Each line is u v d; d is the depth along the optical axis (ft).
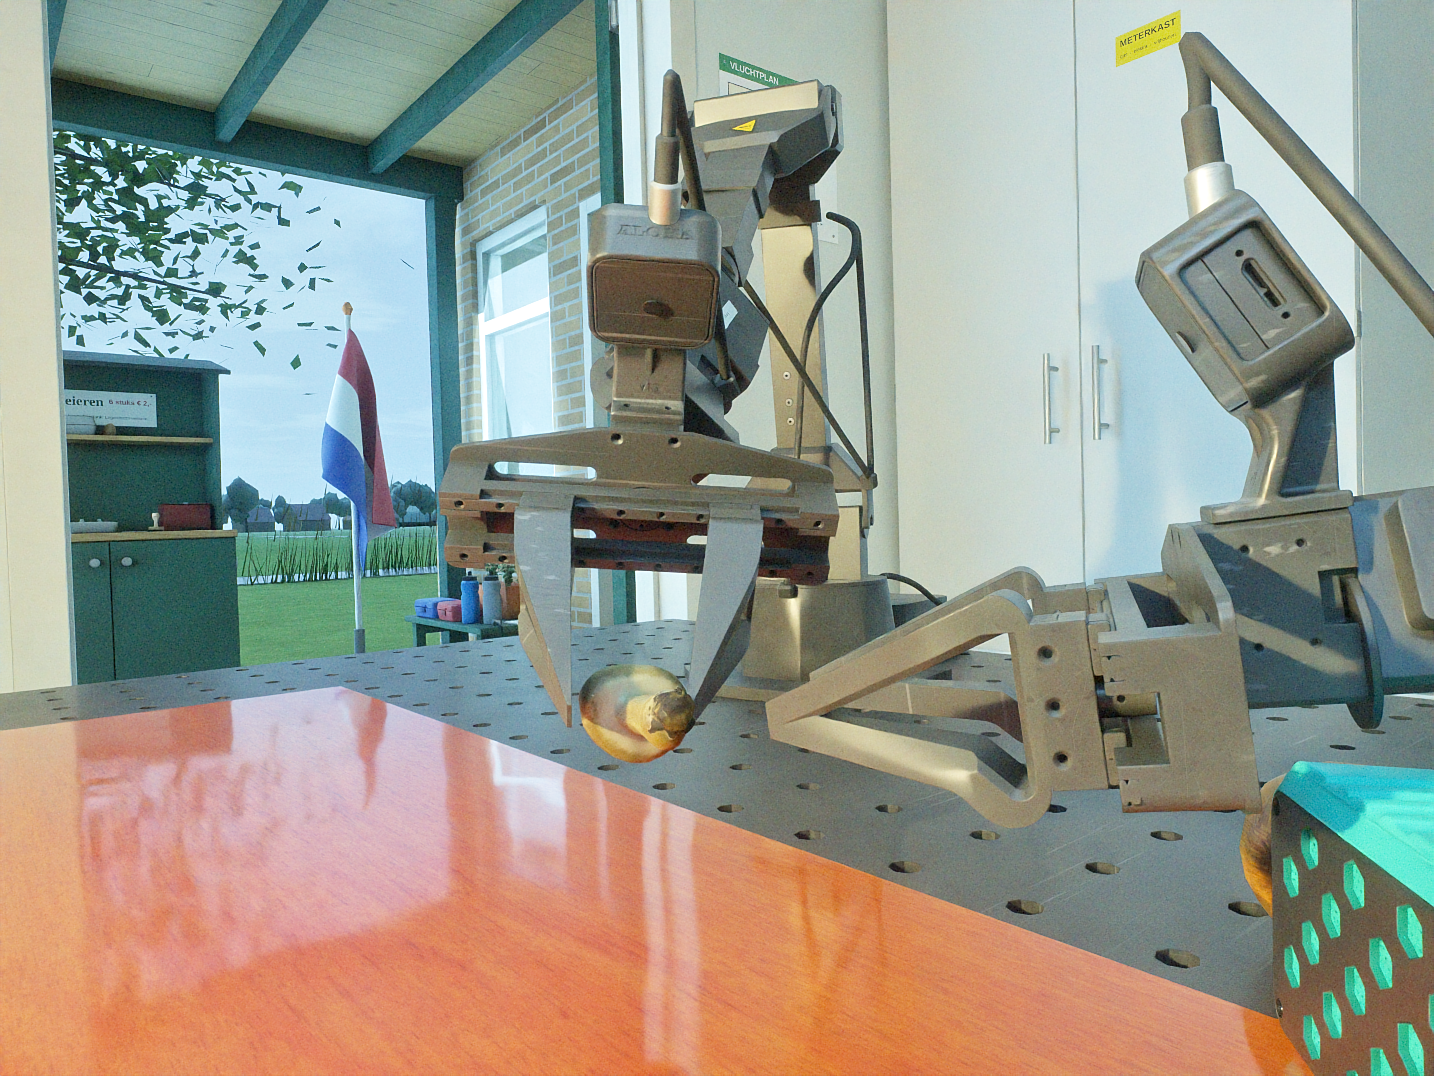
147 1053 0.808
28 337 3.580
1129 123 5.228
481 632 12.097
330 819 1.441
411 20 10.629
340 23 10.650
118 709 2.400
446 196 14.868
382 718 2.188
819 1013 0.842
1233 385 0.761
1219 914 1.027
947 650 0.741
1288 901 0.733
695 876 1.172
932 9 6.223
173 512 11.938
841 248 6.350
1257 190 4.734
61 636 3.646
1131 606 0.779
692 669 0.994
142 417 12.203
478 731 2.032
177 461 12.469
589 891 1.134
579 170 12.323
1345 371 4.466
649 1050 0.791
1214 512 0.766
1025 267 5.761
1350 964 0.630
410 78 12.007
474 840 1.328
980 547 6.088
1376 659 0.715
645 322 1.155
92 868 1.258
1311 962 0.696
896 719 2.036
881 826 1.345
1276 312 0.724
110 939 1.037
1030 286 5.739
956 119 6.109
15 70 3.554
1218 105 4.863
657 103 5.566
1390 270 0.712
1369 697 0.734
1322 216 4.517
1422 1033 0.541
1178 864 1.172
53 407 3.629
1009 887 1.116
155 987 0.925
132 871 1.243
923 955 0.947
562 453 1.208
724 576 1.060
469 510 1.170
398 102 12.679
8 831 1.426
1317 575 0.742
